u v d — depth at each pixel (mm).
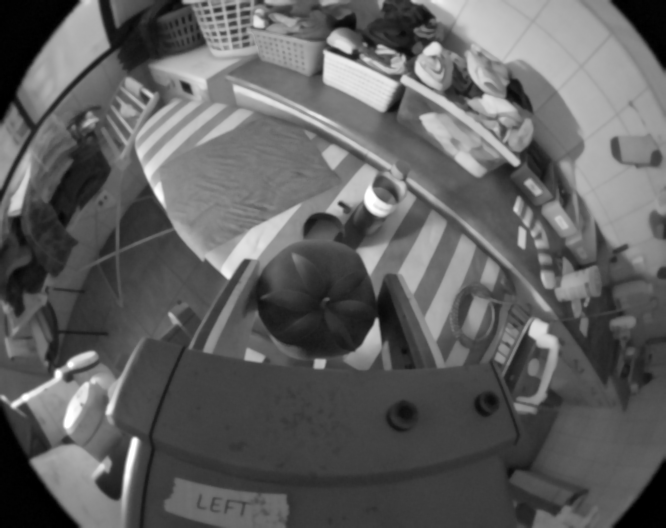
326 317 92
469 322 497
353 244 488
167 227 1195
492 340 491
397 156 506
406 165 315
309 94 515
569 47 211
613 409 732
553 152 571
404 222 525
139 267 1096
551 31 213
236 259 435
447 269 518
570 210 583
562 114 431
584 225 613
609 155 370
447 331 481
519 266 515
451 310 489
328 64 464
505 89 322
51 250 348
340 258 97
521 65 402
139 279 1080
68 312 808
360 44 400
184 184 447
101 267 1014
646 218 335
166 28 400
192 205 440
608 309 616
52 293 616
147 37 367
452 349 472
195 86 575
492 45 408
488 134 391
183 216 430
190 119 494
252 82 499
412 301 90
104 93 462
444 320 485
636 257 467
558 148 542
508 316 536
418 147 529
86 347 840
